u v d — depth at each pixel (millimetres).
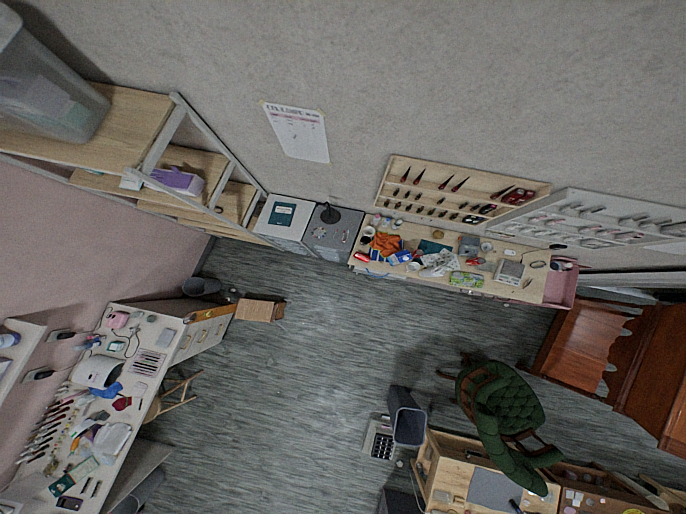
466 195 896
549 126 550
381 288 2238
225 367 2107
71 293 1260
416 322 2174
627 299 2203
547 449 1417
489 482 1540
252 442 1991
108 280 1431
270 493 1918
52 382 1325
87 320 1393
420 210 1165
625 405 1350
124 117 708
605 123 512
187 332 1532
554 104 493
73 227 1165
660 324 1424
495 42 404
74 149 688
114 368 1403
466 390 1652
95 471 1302
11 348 1016
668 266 1287
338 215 1425
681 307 1367
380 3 384
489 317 2179
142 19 501
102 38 573
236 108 730
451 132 636
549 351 1906
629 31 352
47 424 1333
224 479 1939
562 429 1995
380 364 2105
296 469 1950
